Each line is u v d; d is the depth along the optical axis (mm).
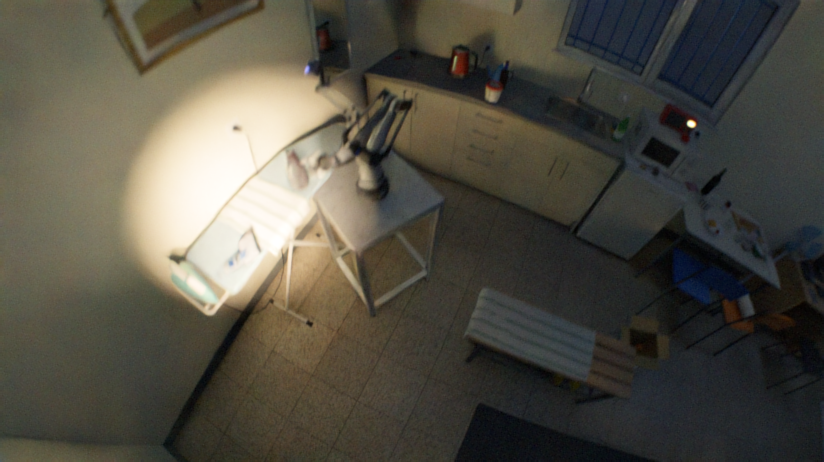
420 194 1417
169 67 768
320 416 1605
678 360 1836
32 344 538
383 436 1573
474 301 2056
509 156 2111
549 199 2253
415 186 1443
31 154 434
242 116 1228
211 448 1407
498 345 1445
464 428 1618
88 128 586
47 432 581
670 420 1594
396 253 2223
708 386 1708
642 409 1653
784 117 1114
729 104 1350
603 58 1670
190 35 766
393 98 1099
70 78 462
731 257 1495
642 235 1990
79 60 462
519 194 2360
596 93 1866
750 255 1516
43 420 569
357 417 1622
